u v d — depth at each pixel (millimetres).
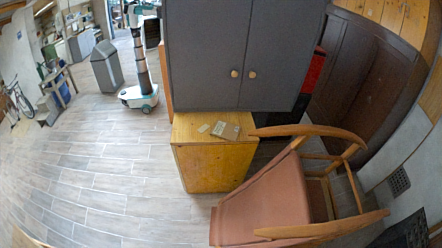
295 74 838
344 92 1370
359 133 1179
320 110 1823
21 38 809
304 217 468
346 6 1005
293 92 931
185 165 982
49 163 1254
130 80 2554
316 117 1910
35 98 1731
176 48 692
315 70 1150
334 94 1538
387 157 1047
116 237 954
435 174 370
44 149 1367
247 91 908
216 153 911
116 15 7242
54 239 684
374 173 1197
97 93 2280
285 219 552
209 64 771
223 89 886
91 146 1552
